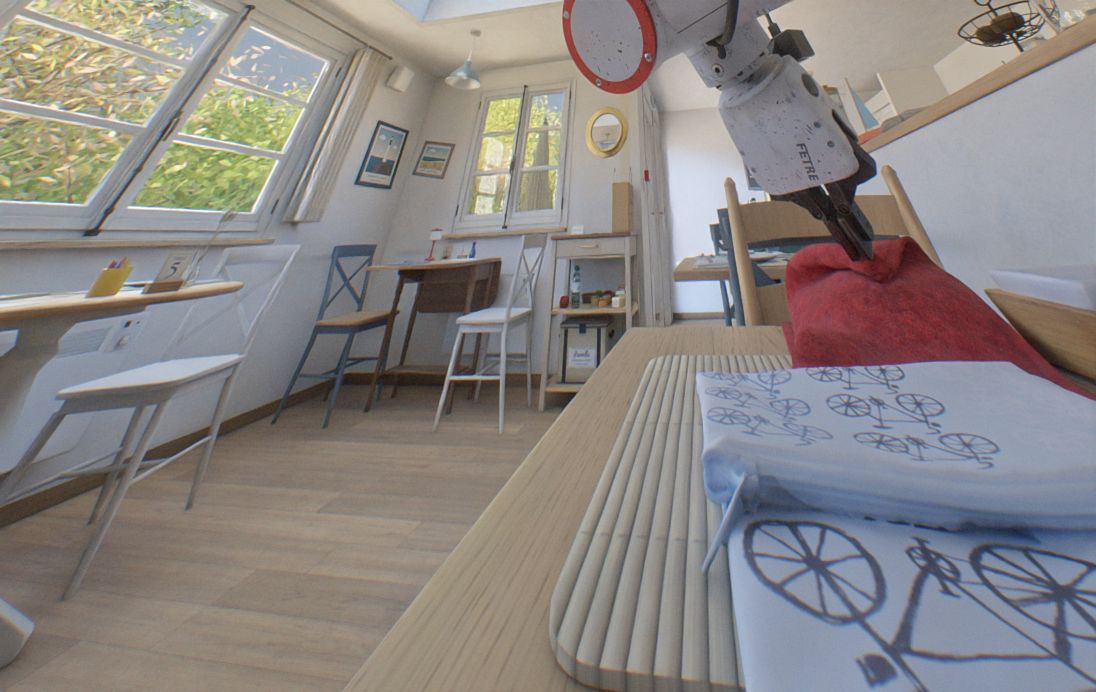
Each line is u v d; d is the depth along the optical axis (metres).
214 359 1.545
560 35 3.338
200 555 1.175
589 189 3.039
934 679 0.064
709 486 0.110
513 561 0.108
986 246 0.716
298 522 1.298
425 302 2.683
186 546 1.215
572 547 0.108
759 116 0.297
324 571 1.093
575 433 0.178
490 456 1.644
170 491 1.510
